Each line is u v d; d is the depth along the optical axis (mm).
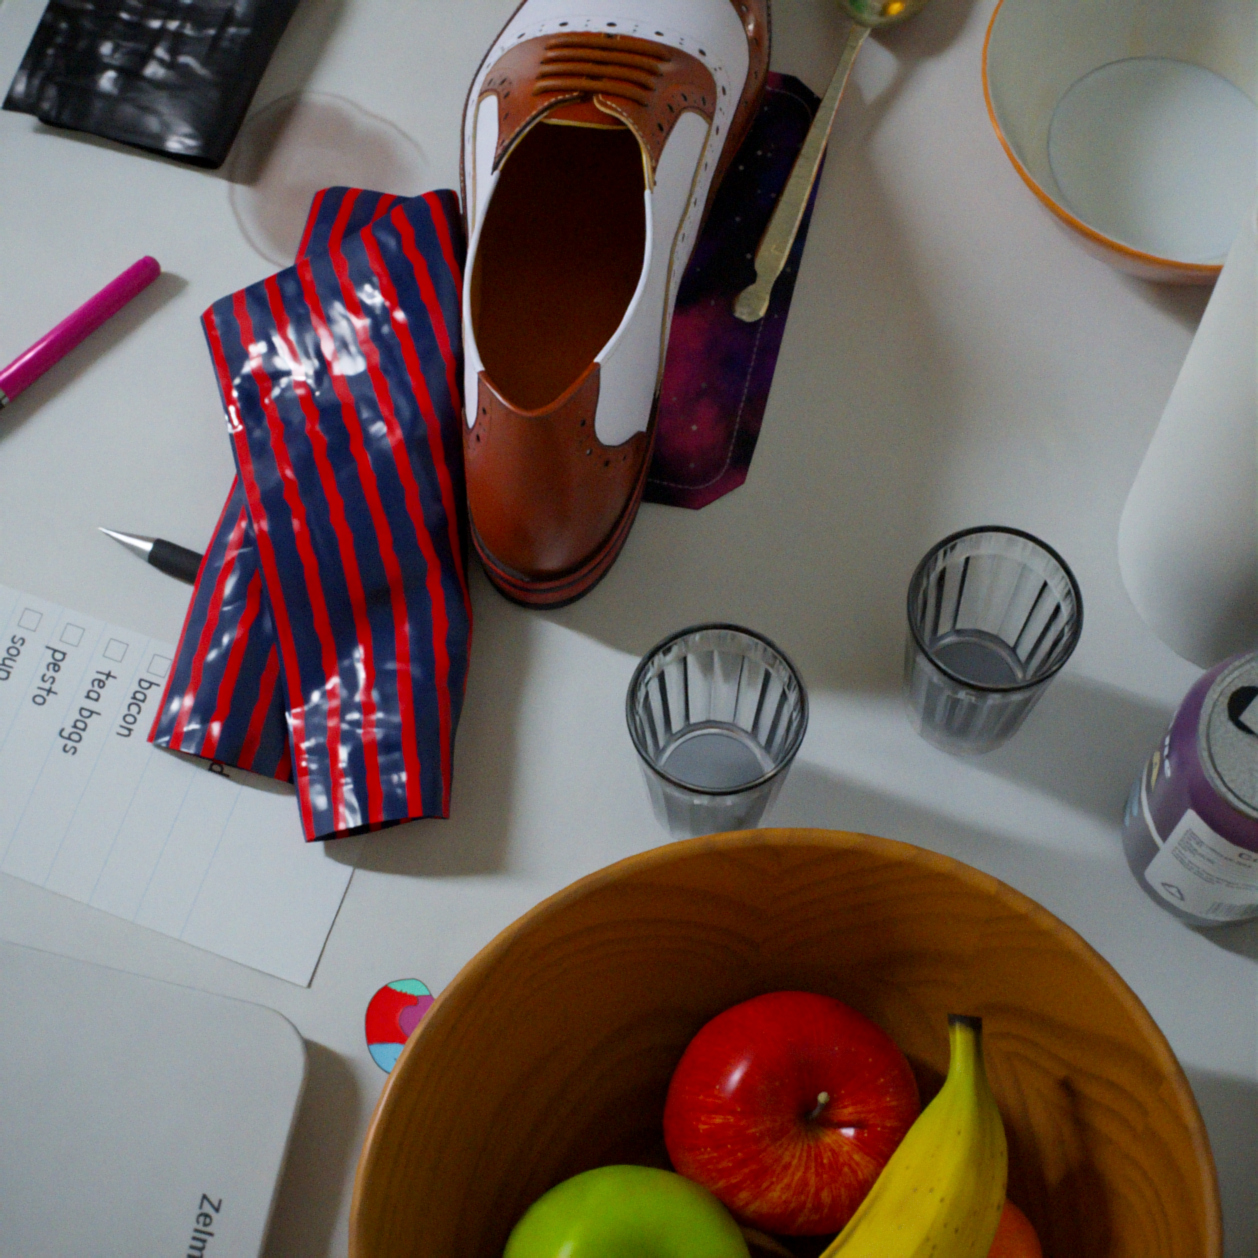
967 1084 713
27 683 844
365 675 824
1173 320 890
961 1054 718
